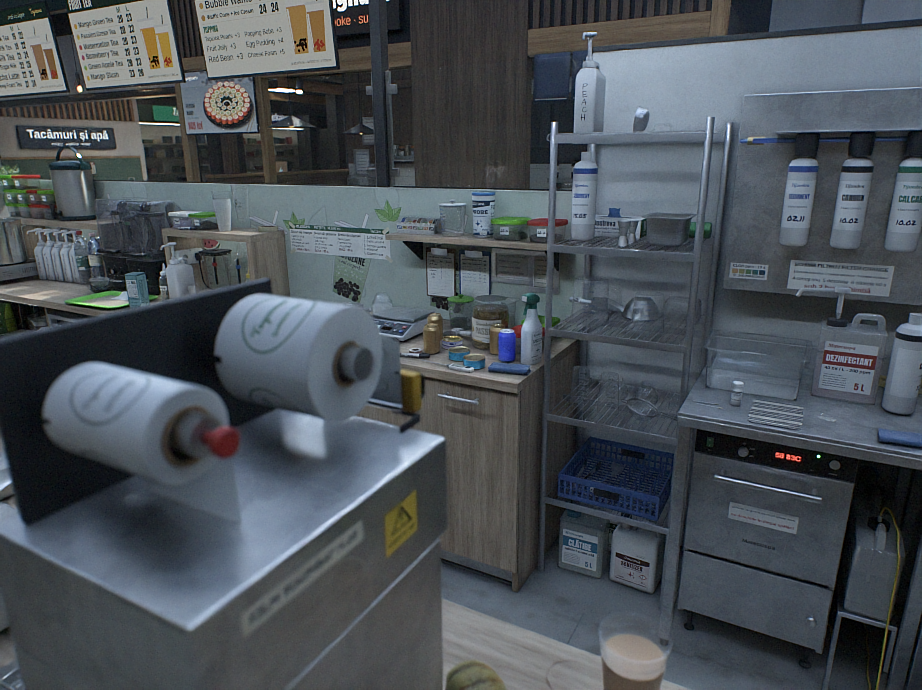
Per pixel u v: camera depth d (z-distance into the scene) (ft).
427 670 2.557
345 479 2.123
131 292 10.720
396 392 2.555
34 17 13.110
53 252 13.461
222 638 1.554
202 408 1.689
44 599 1.781
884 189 6.650
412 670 2.445
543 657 3.405
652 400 8.972
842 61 6.938
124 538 1.807
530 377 7.743
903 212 6.338
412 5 15.121
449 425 8.107
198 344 2.309
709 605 7.320
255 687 1.681
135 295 10.722
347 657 2.042
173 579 1.631
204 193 12.198
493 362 7.946
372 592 2.121
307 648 1.854
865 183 6.445
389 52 15.750
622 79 8.065
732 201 7.375
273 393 2.162
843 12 17.775
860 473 7.922
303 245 11.333
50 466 1.901
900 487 7.575
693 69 7.651
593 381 9.262
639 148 8.181
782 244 6.981
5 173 14.741
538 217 9.080
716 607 7.284
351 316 2.201
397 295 10.629
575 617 7.923
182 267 11.378
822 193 6.924
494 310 8.572
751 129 7.091
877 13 15.126
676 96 7.817
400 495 2.195
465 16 14.570
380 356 2.385
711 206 7.949
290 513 1.925
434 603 2.533
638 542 8.209
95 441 1.649
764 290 7.454
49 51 13.249
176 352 2.232
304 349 2.053
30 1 13.446
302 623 1.818
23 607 1.866
